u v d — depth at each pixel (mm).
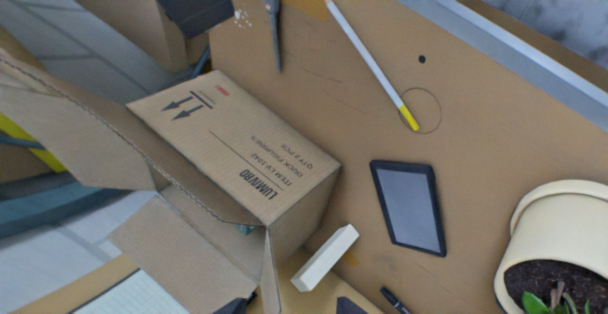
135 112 485
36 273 690
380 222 597
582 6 379
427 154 447
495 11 898
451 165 436
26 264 697
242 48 528
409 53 377
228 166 483
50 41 1056
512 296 358
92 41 1109
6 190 773
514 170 390
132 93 1027
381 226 602
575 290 302
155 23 765
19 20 1070
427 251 547
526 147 366
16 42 575
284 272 788
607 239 290
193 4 210
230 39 531
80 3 887
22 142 618
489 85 349
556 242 294
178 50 825
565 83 307
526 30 883
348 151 532
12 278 682
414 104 413
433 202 474
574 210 322
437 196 482
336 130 519
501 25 910
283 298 752
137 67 1099
